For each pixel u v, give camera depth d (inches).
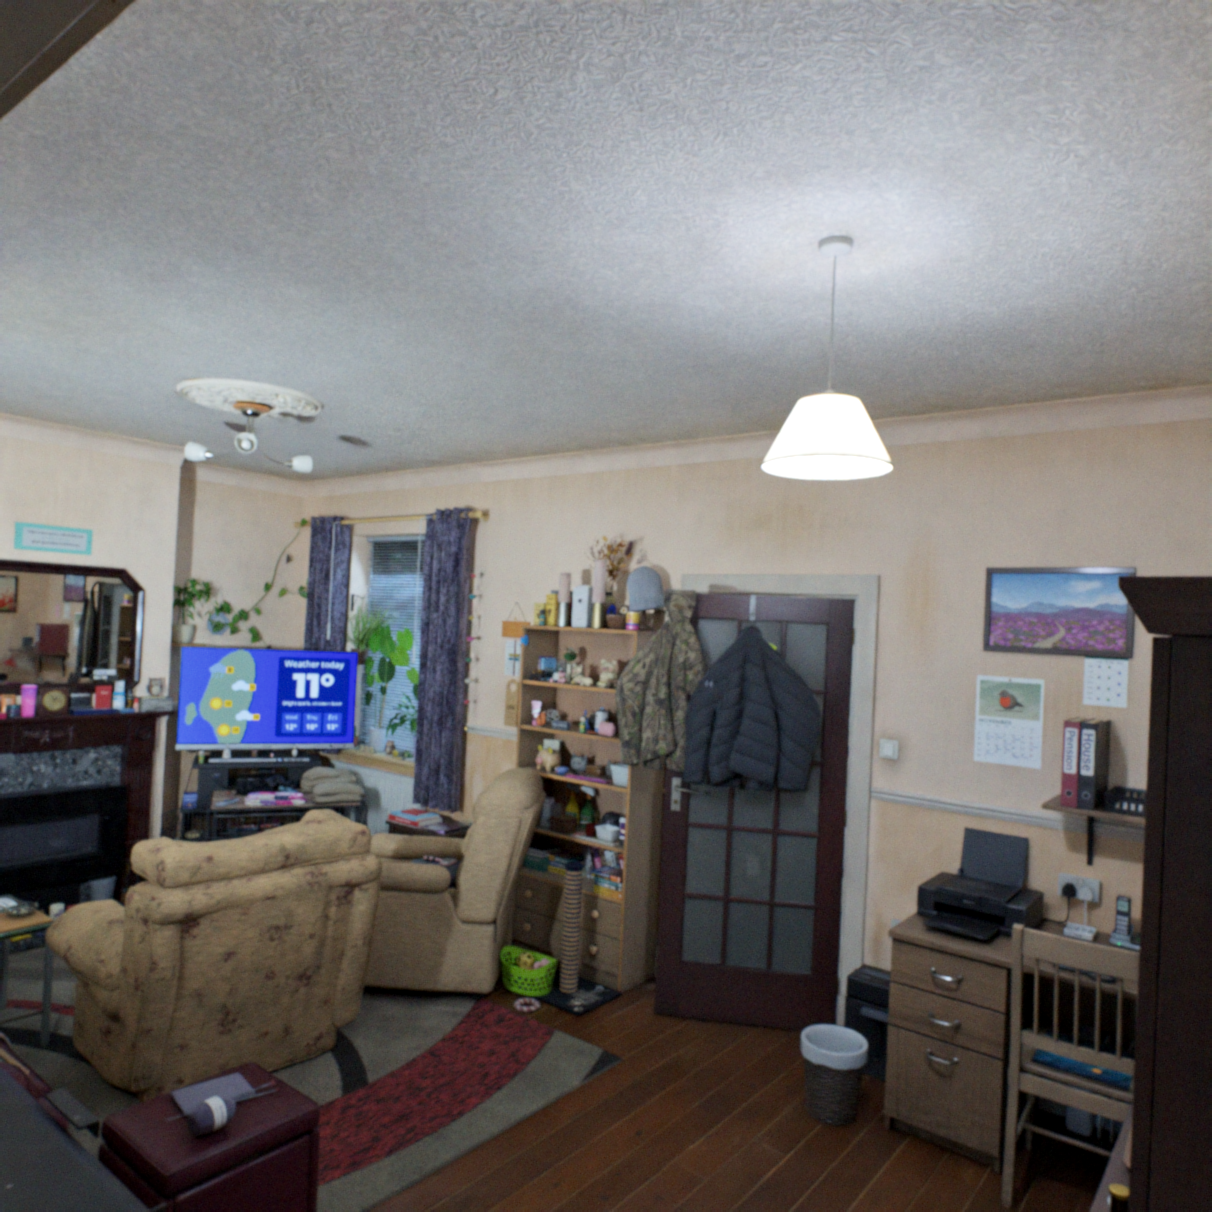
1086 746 126.98
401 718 235.35
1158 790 37.77
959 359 120.14
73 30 13.63
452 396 153.70
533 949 189.87
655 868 182.60
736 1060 149.40
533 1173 116.10
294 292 106.65
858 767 158.67
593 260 93.17
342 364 136.91
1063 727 128.83
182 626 234.21
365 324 117.35
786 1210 110.93
